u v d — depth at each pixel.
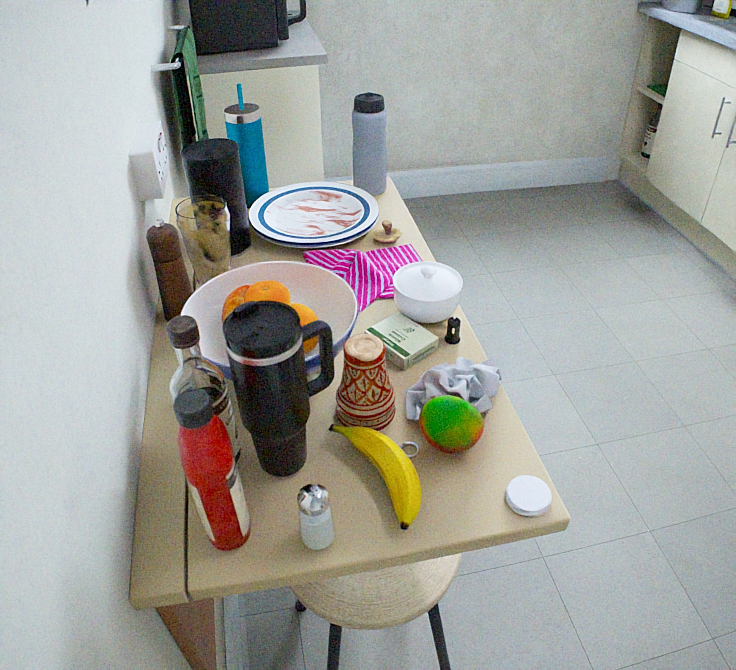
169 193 1.289
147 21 1.200
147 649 0.632
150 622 0.666
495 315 2.197
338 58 2.452
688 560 1.416
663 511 1.532
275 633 1.297
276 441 0.672
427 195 2.939
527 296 2.288
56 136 0.570
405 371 0.872
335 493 0.708
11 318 0.426
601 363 1.990
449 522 0.675
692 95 2.353
